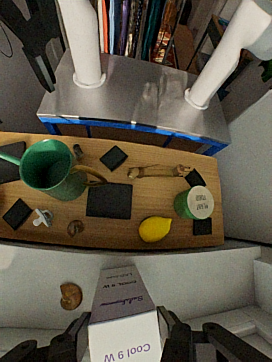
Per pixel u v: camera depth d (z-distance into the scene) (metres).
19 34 0.069
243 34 0.248
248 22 0.228
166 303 0.197
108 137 1.443
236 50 0.283
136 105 0.427
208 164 0.417
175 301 0.200
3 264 0.168
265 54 0.260
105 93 0.419
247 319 0.186
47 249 0.190
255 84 1.183
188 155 0.409
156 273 0.208
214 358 0.052
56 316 0.164
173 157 0.396
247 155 0.457
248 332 0.167
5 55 0.583
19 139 0.325
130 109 0.418
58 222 0.295
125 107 0.417
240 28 0.242
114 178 0.348
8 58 0.634
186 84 0.516
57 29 0.082
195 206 0.287
